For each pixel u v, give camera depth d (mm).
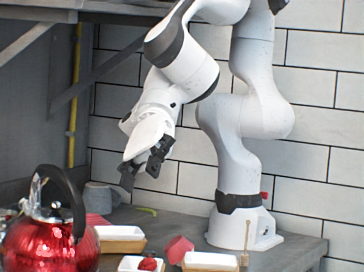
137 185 2651
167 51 1764
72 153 2595
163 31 1769
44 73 2455
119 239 2071
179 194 2592
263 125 2157
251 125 2166
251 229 2200
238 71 2177
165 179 2607
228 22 1965
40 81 2442
